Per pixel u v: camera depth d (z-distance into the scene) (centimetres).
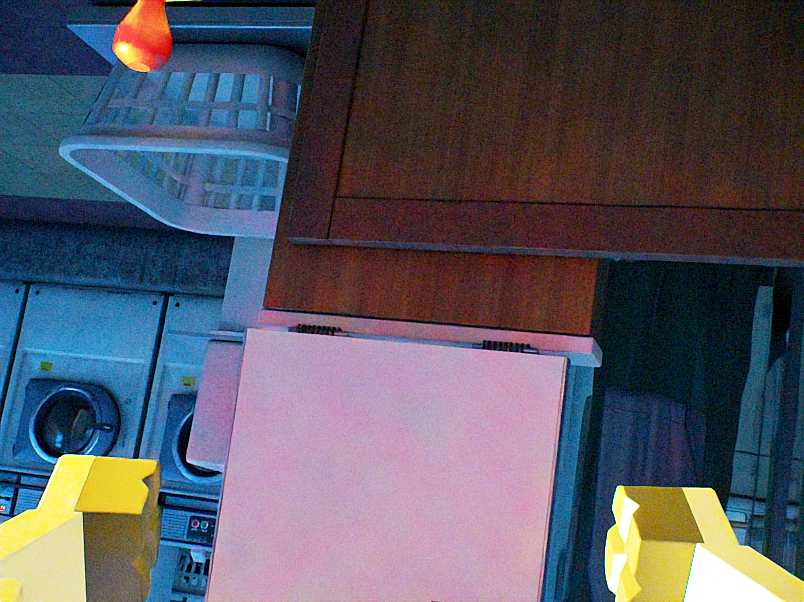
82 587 17.6
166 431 501.7
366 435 165.2
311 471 166.6
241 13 205.2
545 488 157.0
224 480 170.1
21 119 396.0
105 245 519.0
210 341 194.7
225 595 167.2
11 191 488.2
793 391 222.6
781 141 152.5
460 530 159.3
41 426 521.3
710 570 17.4
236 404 171.5
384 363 166.2
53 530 16.7
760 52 156.2
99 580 17.7
